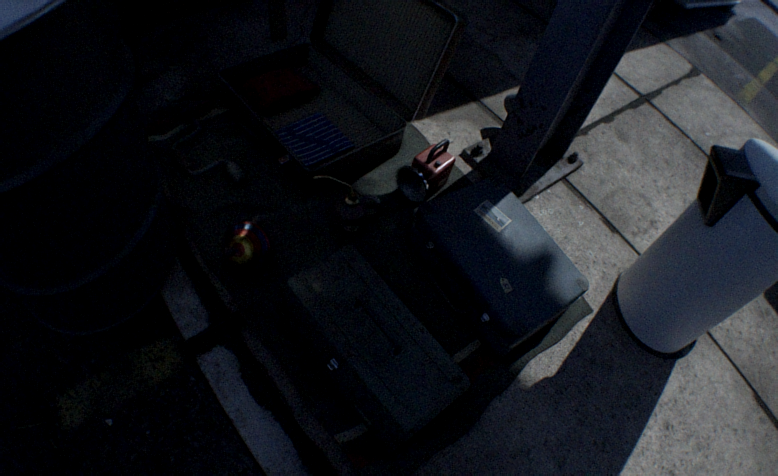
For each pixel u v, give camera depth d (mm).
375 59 1400
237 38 1636
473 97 1666
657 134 1823
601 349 1147
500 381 1043
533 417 1011
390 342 869
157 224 933
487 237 1095
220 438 863
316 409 930
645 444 1008
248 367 962
